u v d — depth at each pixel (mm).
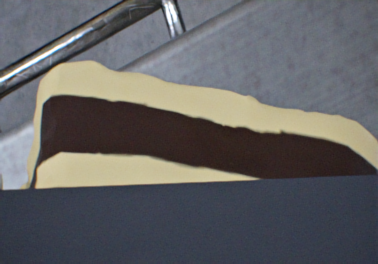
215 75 387
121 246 90
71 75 166
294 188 102
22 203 101
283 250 88
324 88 373
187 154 160
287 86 378
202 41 388
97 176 151
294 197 99
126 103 164
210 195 101
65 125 157
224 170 160
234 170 161
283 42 378
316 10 373
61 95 162
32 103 1417
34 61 517
